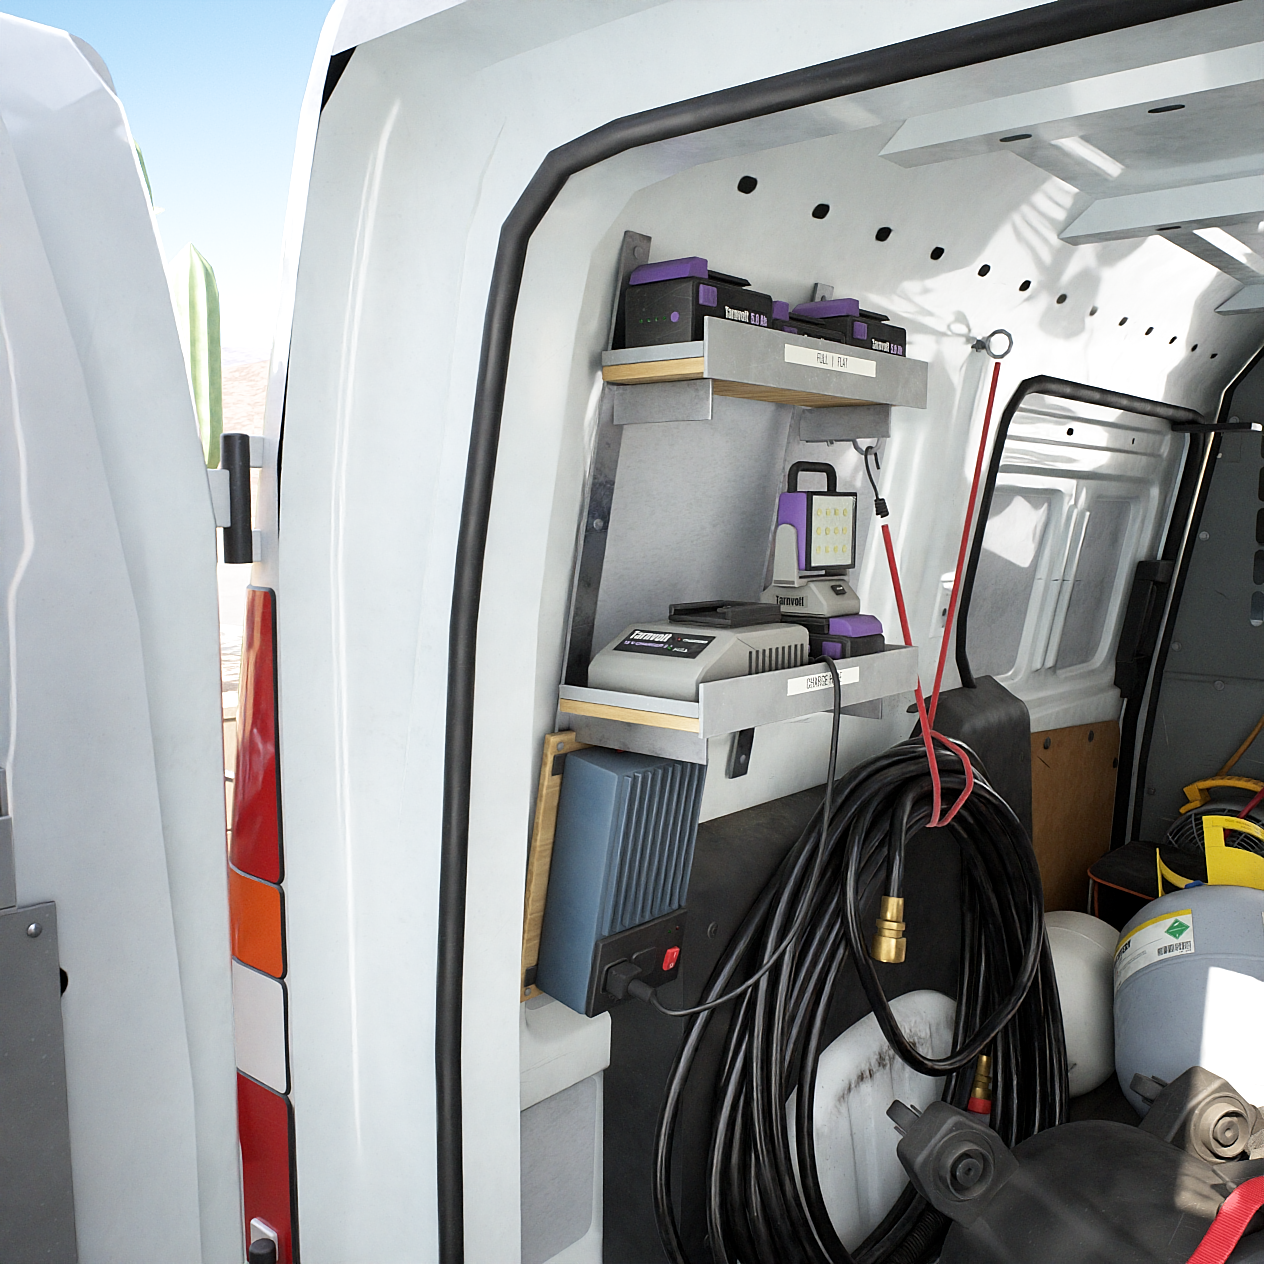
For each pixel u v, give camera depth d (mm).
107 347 791
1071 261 1522
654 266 950
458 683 905
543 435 913
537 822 1079
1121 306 1720
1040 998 1525
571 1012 1237
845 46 665
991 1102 1554
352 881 1000
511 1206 1028
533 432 905
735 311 967
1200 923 1613
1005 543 1862
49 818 753
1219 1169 900
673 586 1250
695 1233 1244
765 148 784
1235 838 2298
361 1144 1029
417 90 865
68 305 766
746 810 1382
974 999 1576
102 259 786
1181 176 1310
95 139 780
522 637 952
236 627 15384
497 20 775
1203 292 1862
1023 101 1019
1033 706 2058
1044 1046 1529
